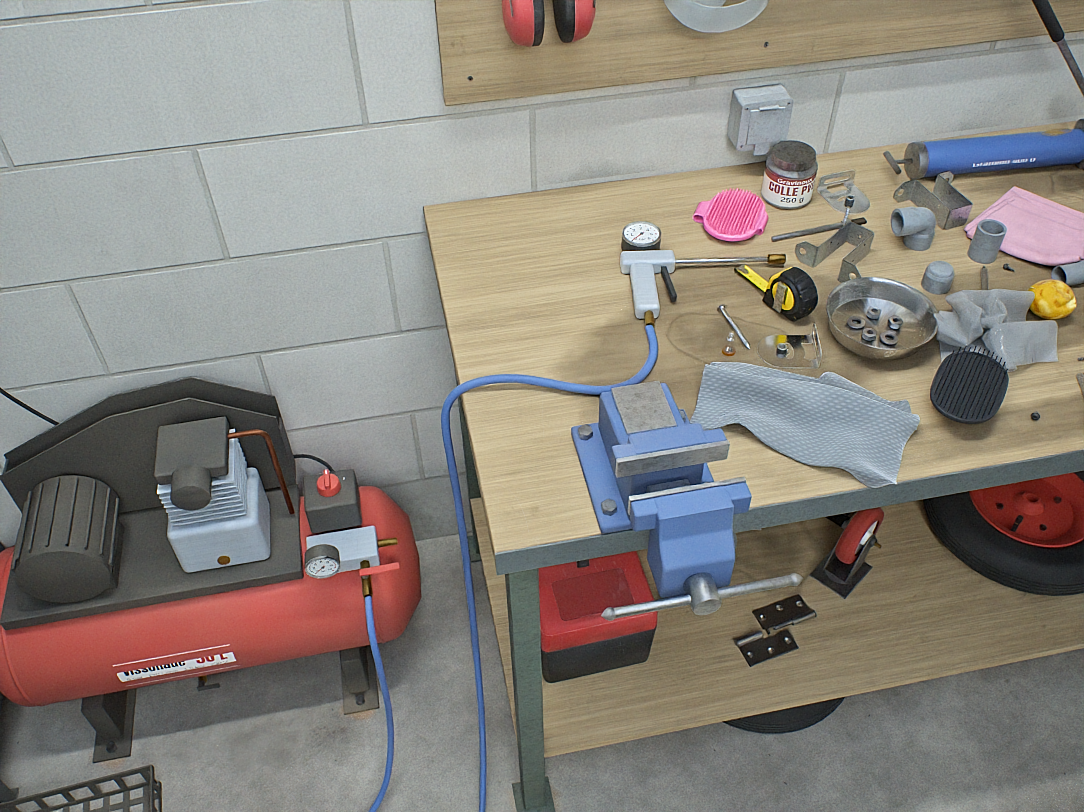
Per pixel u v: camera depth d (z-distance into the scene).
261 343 1.751
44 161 1.431
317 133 1.485
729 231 1.506
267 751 1.914
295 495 1.829
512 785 1.852
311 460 1.991
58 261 1.552
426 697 1.986
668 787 1.853
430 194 1.601
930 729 1.922
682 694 1.757
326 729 1.943
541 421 1.276
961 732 1.917
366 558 1.703
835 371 1.329
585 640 1.681
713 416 1.273
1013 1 1.537
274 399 1.737
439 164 1.565
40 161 1.430
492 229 1.561
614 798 1.840
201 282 1.634
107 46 1.333
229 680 2.019
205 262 1.608
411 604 1.848
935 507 1.951
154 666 1.749
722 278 1.468
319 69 1.415
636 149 1.618
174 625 1.721
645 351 1.362
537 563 1.165
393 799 1.846
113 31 1.321
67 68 1.344
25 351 1.662
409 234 1.648
